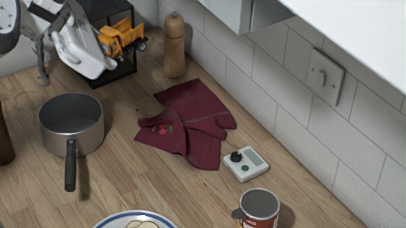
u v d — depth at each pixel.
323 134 1.310
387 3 0.398
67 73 1.638
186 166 1.404
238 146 1.456
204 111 1.537
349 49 0.442
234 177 1.384
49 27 1.062
